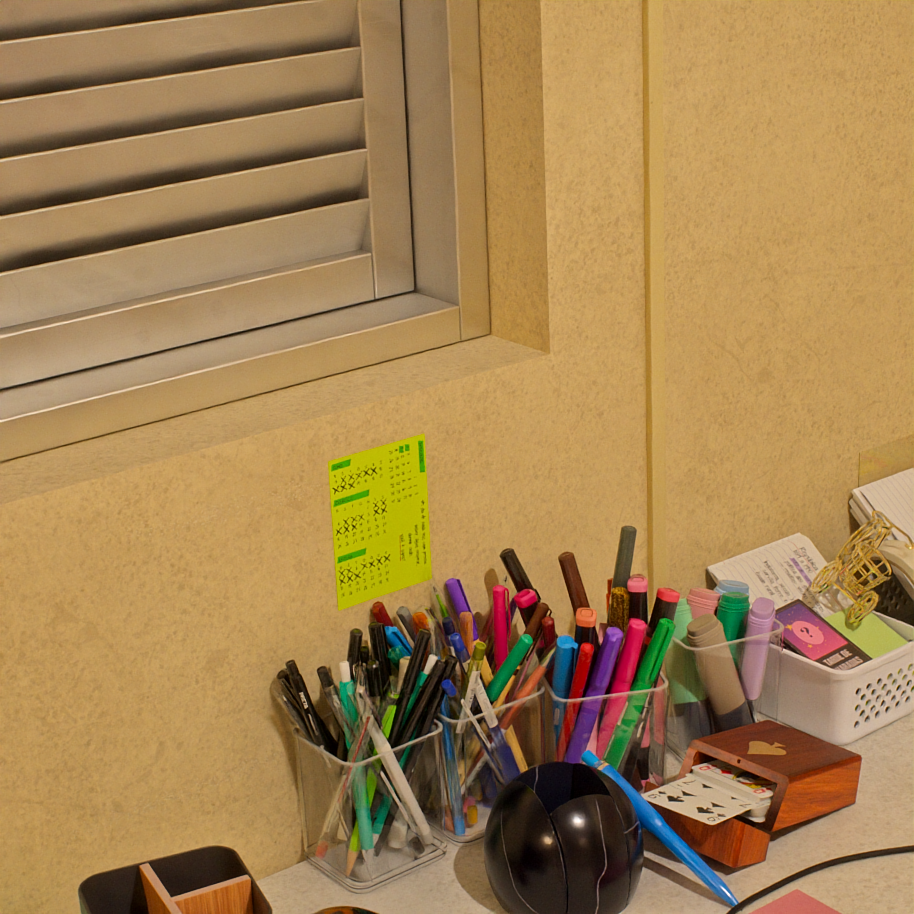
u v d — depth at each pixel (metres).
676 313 1.408
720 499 1.484
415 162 1.368
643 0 1.315
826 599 1.508
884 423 1.579
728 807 1.277
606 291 1.362
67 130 1.222
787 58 1.412
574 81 1.298
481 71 1.330
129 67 1.237
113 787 1.215
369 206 1.363
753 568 1.501
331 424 1.247
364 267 1.372
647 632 1.329
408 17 1.335
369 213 1.365
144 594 1.194
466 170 1.341
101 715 1.196
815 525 1.559
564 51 1.287
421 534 1.314
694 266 1.407
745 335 1.457
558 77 1.289
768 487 1.514
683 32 1.346
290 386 1.301
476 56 1.322
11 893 1.189
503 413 1.332
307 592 1.269
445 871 1.291
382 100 1.346
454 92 1.319
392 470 1.286
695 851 1.301
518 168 1.323
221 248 1.305
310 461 1.244
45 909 1.207
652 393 1.403
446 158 1.339
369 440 1.269
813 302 1.493
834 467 1.555
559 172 1.310
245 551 1.231
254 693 1.263
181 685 1.227
